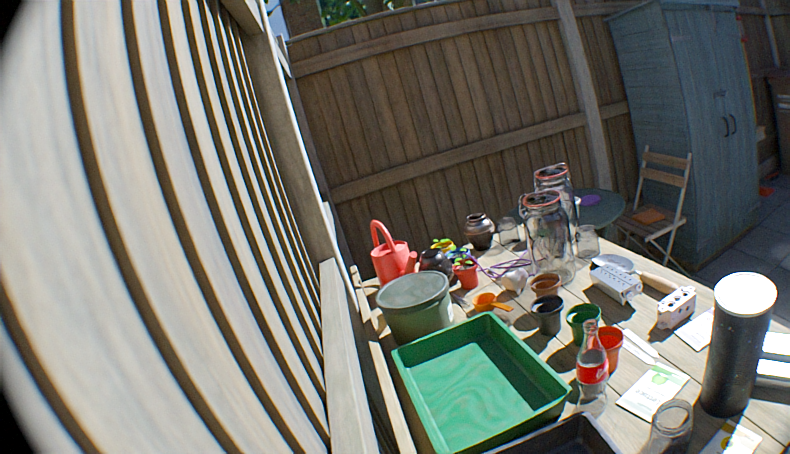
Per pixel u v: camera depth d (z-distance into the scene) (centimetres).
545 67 213.4
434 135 207.2
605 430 51.1
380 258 117.3
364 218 208.8
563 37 210.1
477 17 194.7
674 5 164.4
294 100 183.5
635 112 219.2
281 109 89.0
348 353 56.8
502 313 94.0
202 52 39.5
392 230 213.7
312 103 191.0
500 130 214.7
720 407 41.1
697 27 168.9
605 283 83.3
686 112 177.4
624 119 232.2
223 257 31.8
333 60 184.6
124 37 19.9
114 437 9.2
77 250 11.7
